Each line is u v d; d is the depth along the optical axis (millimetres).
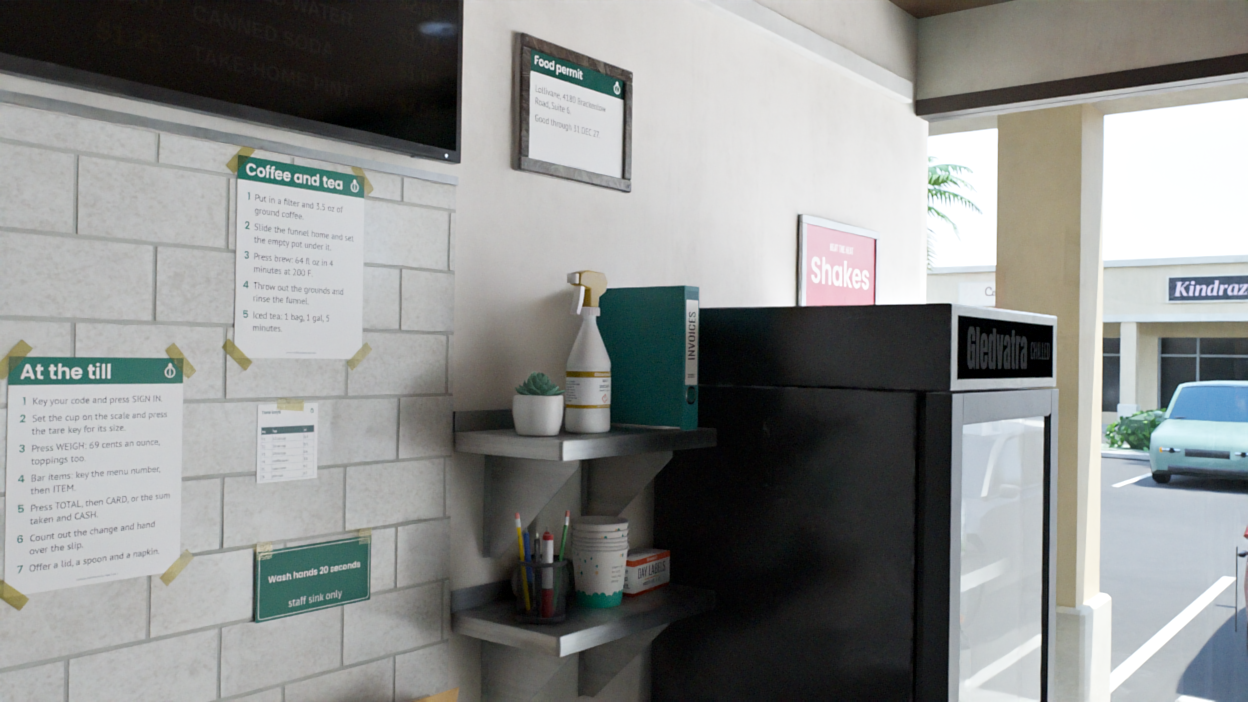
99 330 1322
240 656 1478
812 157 2767
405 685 1709
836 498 1923
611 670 2012
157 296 1380
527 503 1798
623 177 2125
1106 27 2944
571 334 2025
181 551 1409
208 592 1439
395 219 1686
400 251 1695
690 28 2328
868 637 1880
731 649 2055
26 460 1255
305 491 1559
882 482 1869
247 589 1486
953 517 1801
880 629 1867
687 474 2125
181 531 1408
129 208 1350
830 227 2816
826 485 1935
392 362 1684
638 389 1978
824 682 1932
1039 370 2171
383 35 1588
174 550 1400
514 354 1904
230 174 1462
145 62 1302
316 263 1569
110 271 1332
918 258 3309
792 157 2685
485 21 1841
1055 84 3021
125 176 1346
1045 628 2220
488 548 1849
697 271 2356
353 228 1621
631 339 1990
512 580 1877
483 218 1841
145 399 1367
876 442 1877
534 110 1925
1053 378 2247
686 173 2320
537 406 1699
